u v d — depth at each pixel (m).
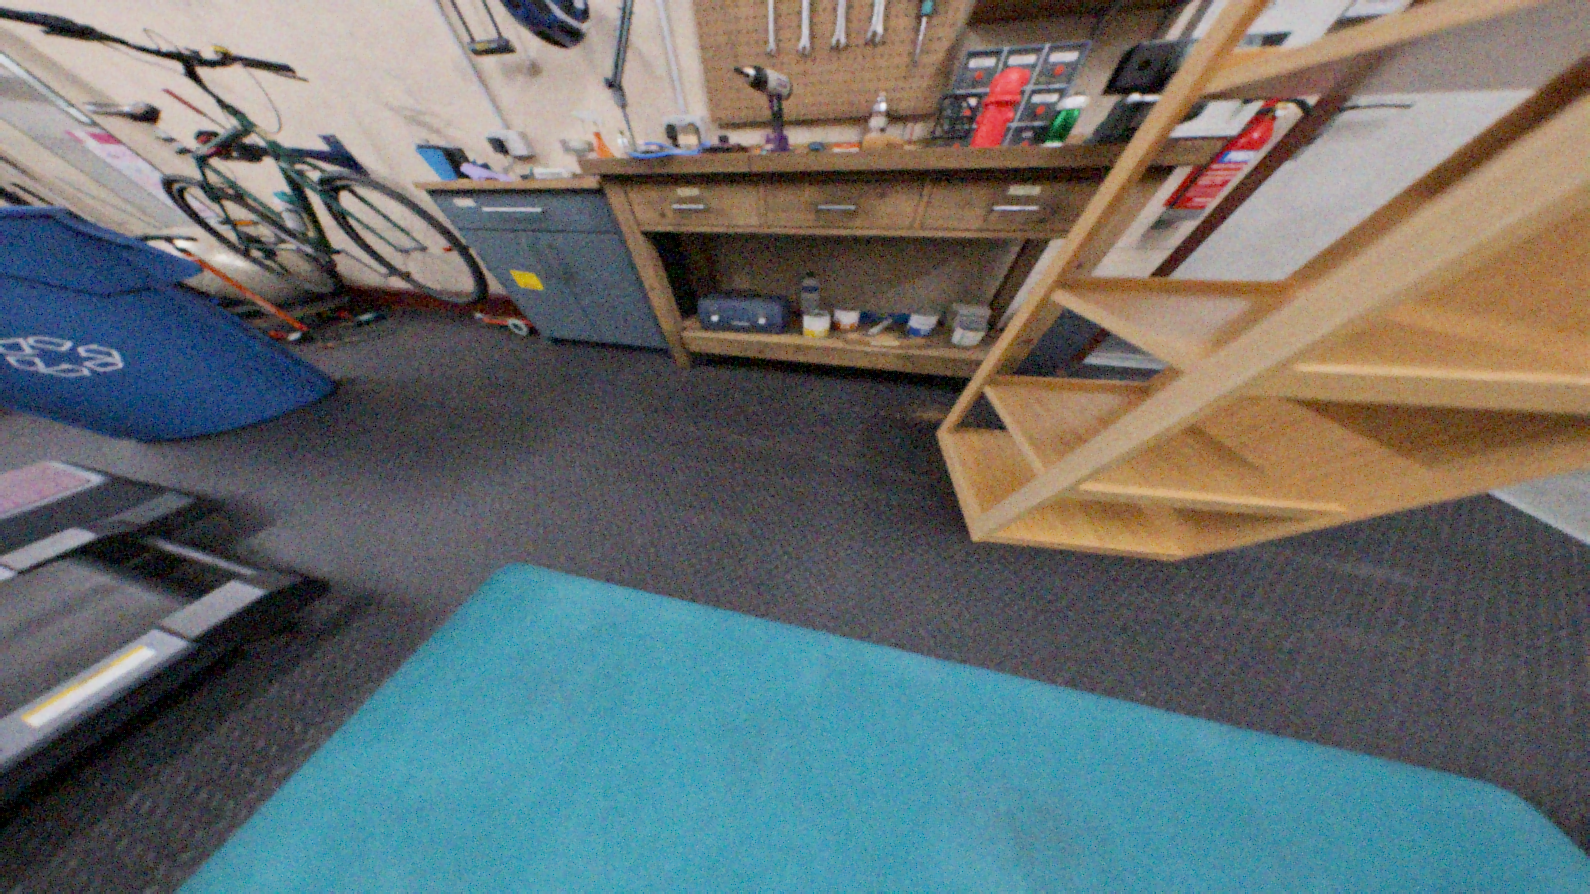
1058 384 0.819
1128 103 0.496
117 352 0.904
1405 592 0.661
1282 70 0.318
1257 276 1.196
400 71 1.173
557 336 1.657
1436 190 0.440
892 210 0.814
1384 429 0.457
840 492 0.886
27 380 0.846
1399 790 0.440
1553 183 0.178
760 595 0.661
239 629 0.529
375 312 2.087
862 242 1.310
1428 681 0.542
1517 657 0.569
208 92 1.034
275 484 0.919
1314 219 1.043
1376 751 0.475
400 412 1.216
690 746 0.478
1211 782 0.447
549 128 1.219
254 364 1.124
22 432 1.124
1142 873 0.388
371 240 1.875
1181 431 0.670
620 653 0.574
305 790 0.434
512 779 0.452
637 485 0.910
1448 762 0.466
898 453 1.016
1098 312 0.504
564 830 0.416
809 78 0.952
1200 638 0.595
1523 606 0.638
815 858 0.397
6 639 0.497
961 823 0.419
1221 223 1.027
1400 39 0.249
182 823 0.425
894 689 0.532
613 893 0.379
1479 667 0.557
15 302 0.781
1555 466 0.348
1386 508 0.447
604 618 0.621
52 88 1.522
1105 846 0.404
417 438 1.087
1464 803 0.430
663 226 0.974
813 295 1.415
